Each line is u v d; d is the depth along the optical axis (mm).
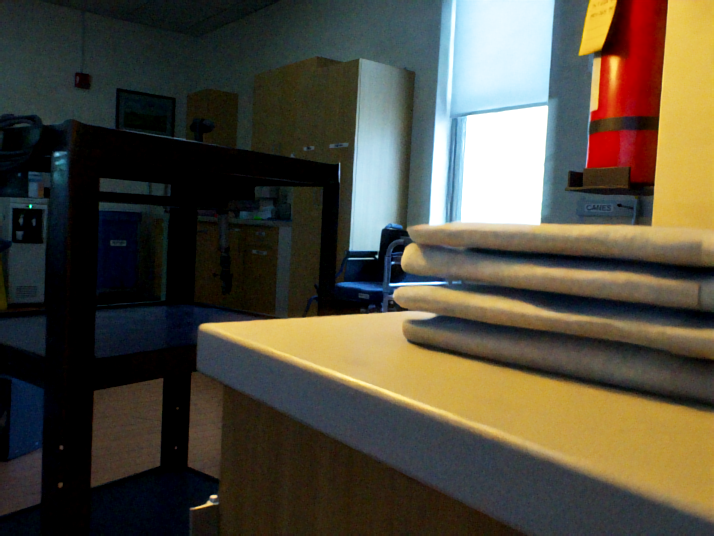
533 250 323
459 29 4243
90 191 1035
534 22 3782
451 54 4298
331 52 5166
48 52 6211
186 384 1881
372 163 4233
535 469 200
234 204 1671
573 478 190
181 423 1896
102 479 2230
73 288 1023
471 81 4158
